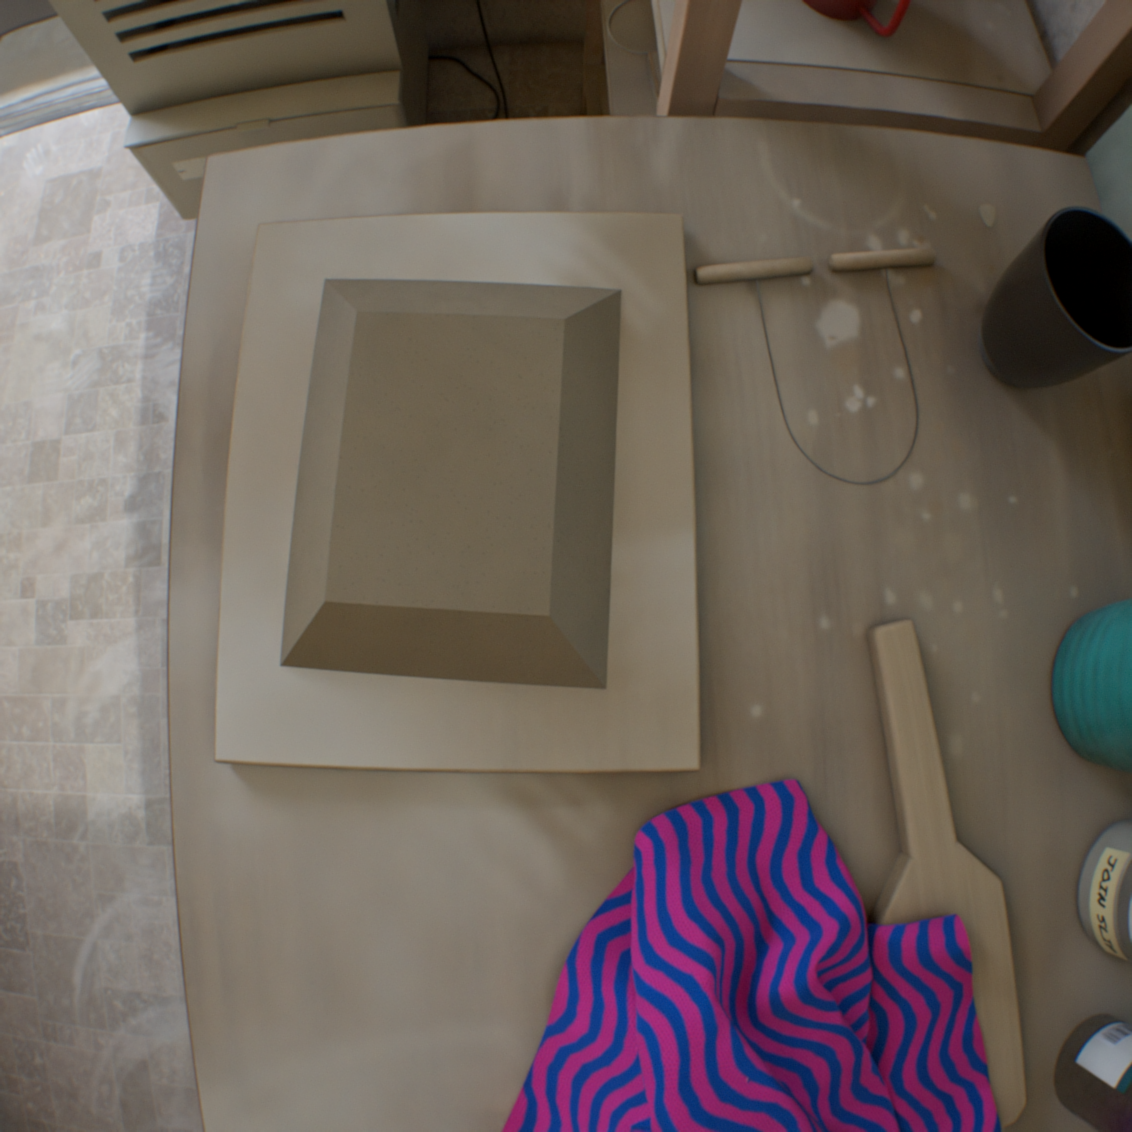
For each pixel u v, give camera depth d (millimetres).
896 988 353
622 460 395
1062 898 381
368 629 362
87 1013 1136
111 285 1340
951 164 448
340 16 1152
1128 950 339
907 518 410
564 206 431
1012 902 380
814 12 486
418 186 430
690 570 388
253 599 378
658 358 405
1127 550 413
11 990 1131
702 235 431
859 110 476
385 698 374
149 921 1170
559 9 1360
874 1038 356
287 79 1068
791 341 423
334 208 426
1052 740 394
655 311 409
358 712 372
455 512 363
